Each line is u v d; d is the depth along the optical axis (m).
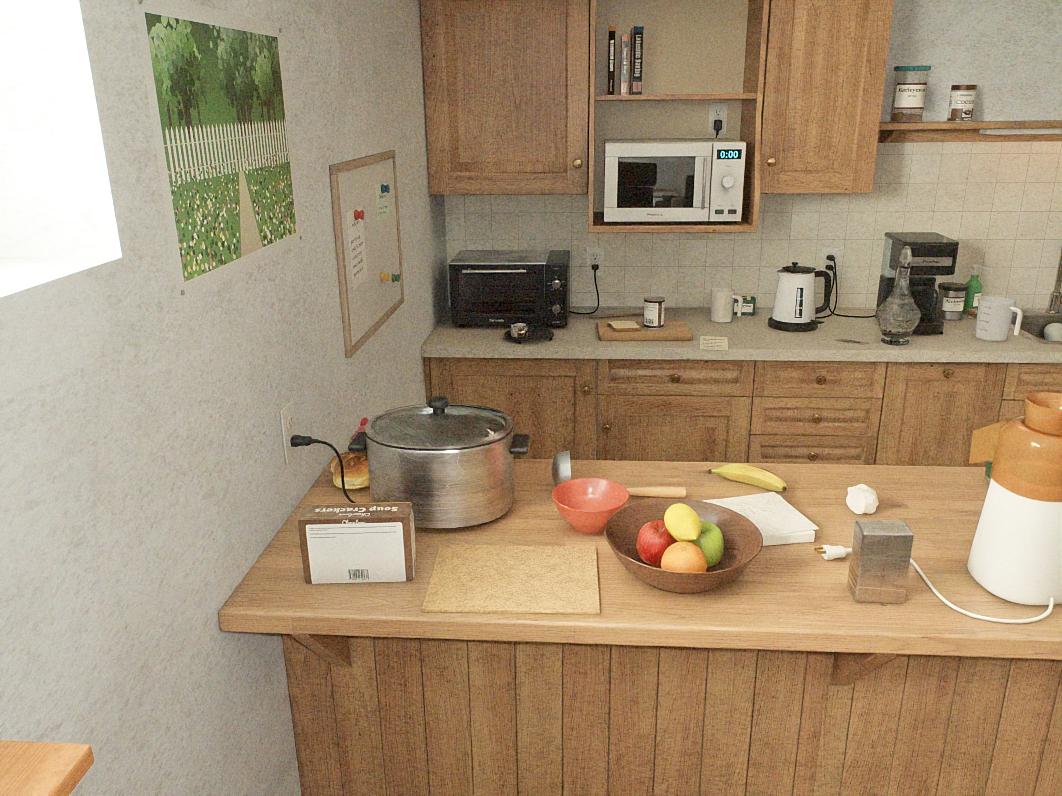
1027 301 3.424
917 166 3.289
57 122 1.068
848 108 2.943
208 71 1.356
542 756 1.753
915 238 3.064
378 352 2.448
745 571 1.508
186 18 1.282
